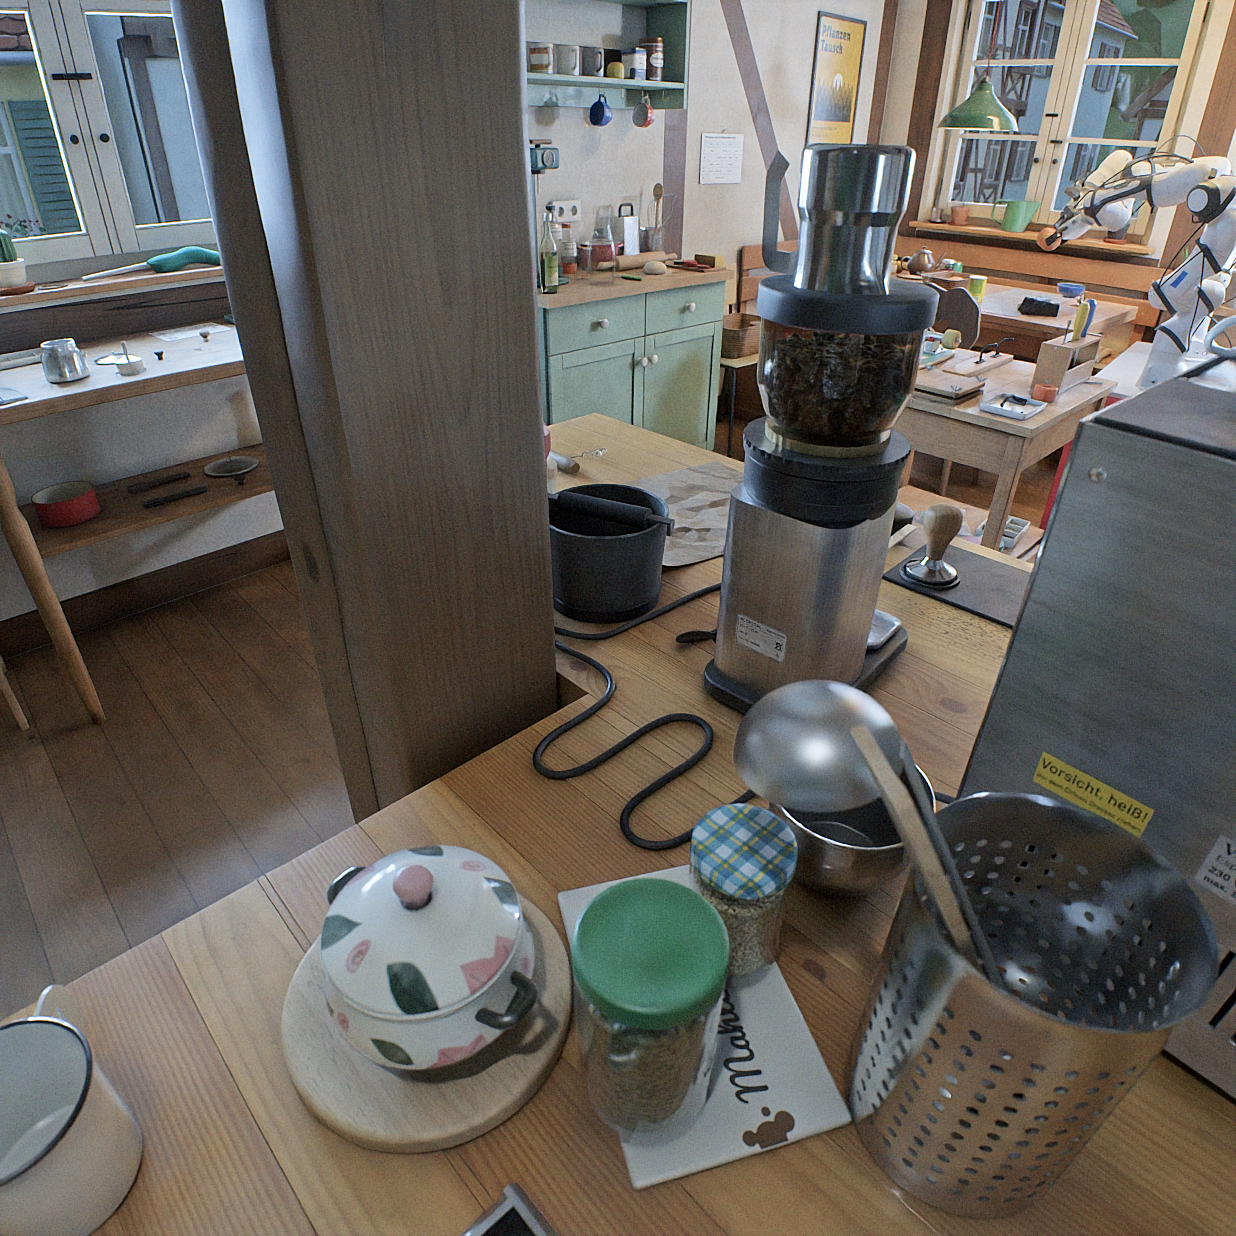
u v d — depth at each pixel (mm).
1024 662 412
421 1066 375
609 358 2932
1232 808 352
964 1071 312
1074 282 3863
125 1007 455
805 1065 425
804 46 3602
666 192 3388
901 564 933
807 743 321
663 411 3260
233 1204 367
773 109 3632
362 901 394
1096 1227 357
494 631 651
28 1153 380
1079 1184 374
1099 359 3626
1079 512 363
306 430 531
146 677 2234
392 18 409
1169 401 369
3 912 1534
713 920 356
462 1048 377
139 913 1545
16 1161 377
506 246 517
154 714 2090
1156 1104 406
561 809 601
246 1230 358
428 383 518
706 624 827
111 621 2489
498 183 494
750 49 3381
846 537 574
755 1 3289
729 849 430
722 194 3628
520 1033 429
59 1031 366
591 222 3181
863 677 708
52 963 1439
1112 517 352
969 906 364
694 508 1076
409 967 366
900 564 933
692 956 341
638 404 3128
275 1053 435
